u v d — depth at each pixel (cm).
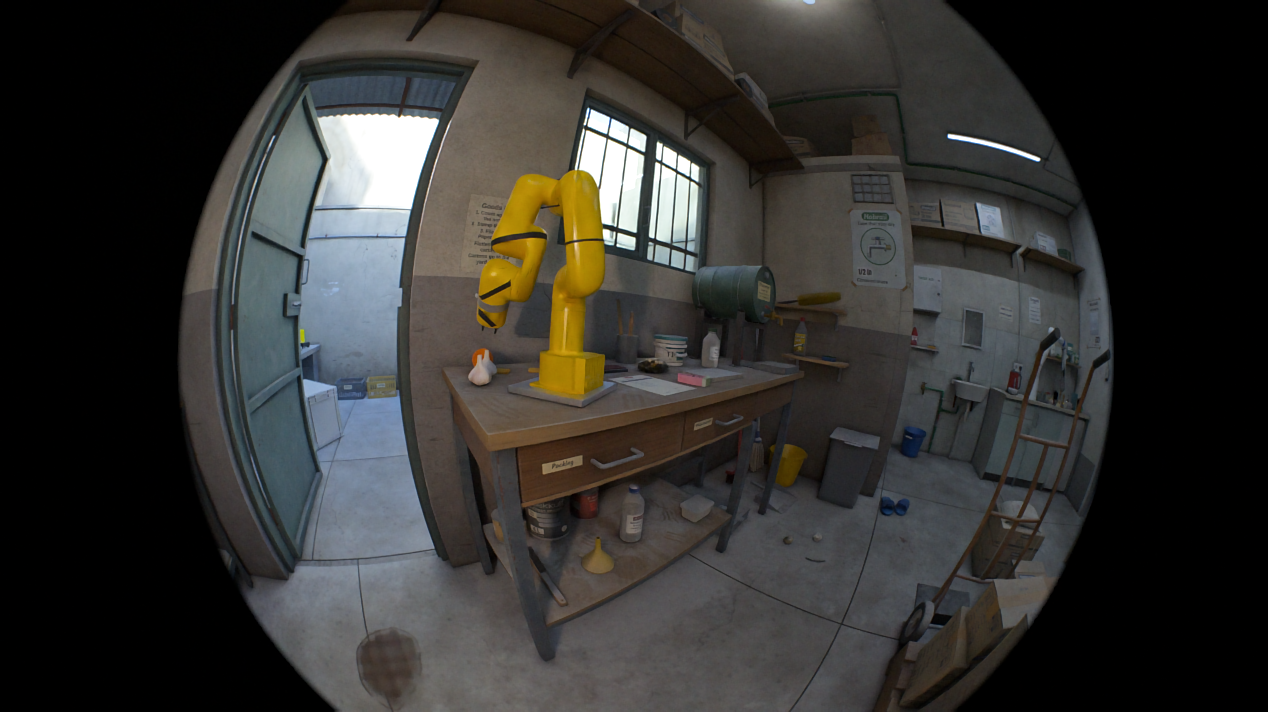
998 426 126.7
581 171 52.9
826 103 155.4
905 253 139.8
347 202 254.9
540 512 92.1
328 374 222.4
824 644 59.3
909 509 133.5
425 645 44.9
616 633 75.1
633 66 99.3
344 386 221.7
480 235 85.4
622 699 46.3
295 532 46.4
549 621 57.9
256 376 42.0
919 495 146.5
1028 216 83.7
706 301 153.5
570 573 79.4
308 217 74.7
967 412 172.0
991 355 160.6
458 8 35.9
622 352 121.8
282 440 59.9
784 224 204.3
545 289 106.8
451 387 66.7
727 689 49.1
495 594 82.0
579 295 60.9
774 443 220.1
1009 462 37.2
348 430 166.8
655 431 73.3
